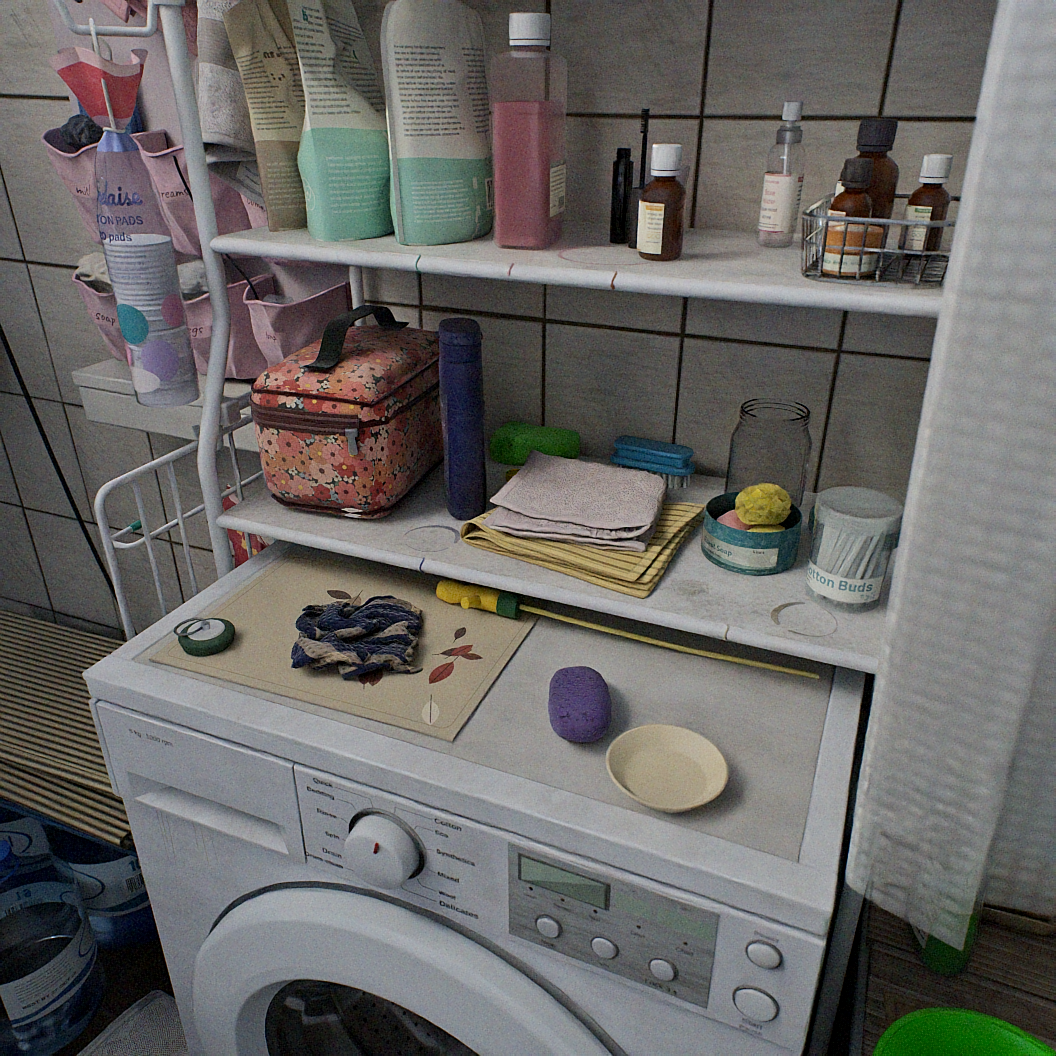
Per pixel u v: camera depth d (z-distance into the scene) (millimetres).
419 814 642
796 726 679
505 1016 660
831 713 692
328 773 670
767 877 551
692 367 940
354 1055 951
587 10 836
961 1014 672
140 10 889
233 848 771
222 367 841
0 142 1181
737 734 671
